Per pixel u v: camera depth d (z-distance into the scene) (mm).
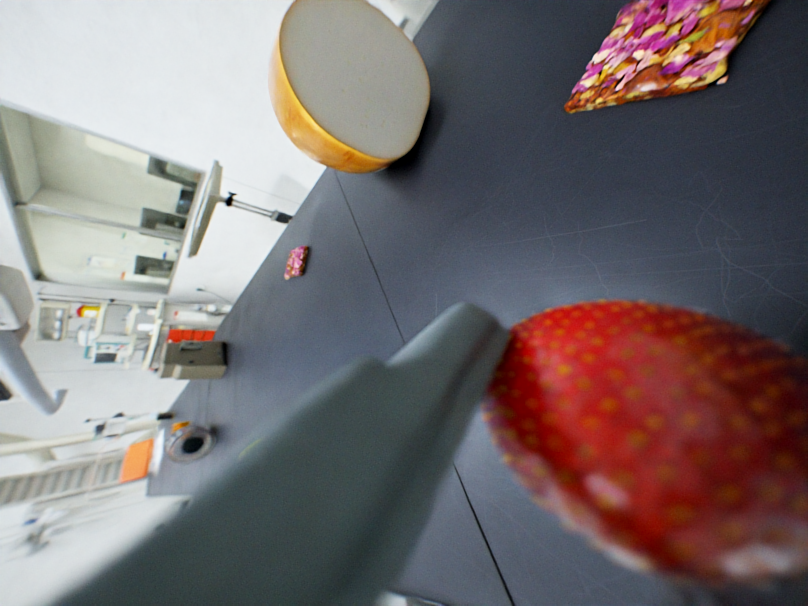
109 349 2628
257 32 1334
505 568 135
